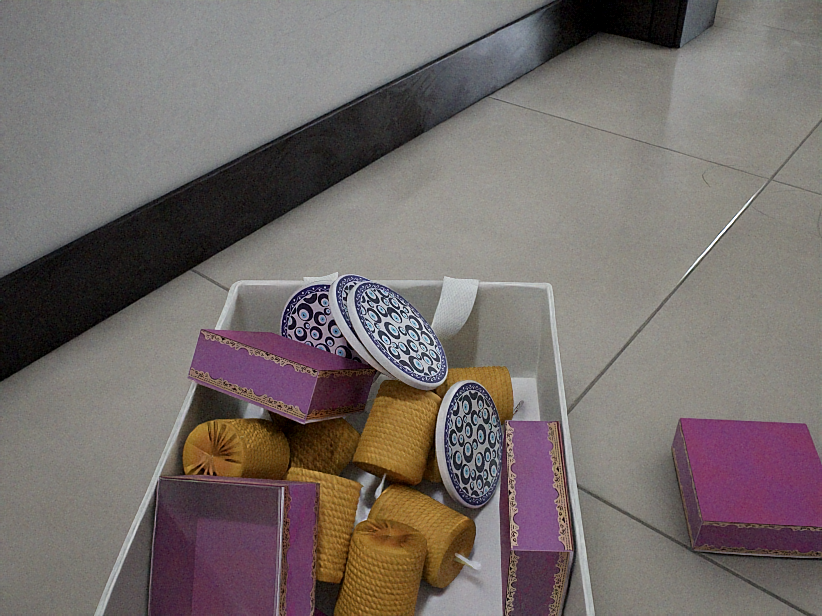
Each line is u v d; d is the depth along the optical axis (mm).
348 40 958
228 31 811
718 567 563
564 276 853
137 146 778
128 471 654
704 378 719
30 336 752
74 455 669
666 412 687
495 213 961
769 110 1172
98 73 714
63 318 775
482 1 1148
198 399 575
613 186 1004
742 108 1180
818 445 651
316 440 590
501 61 1234
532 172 1040
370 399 703
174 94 789
